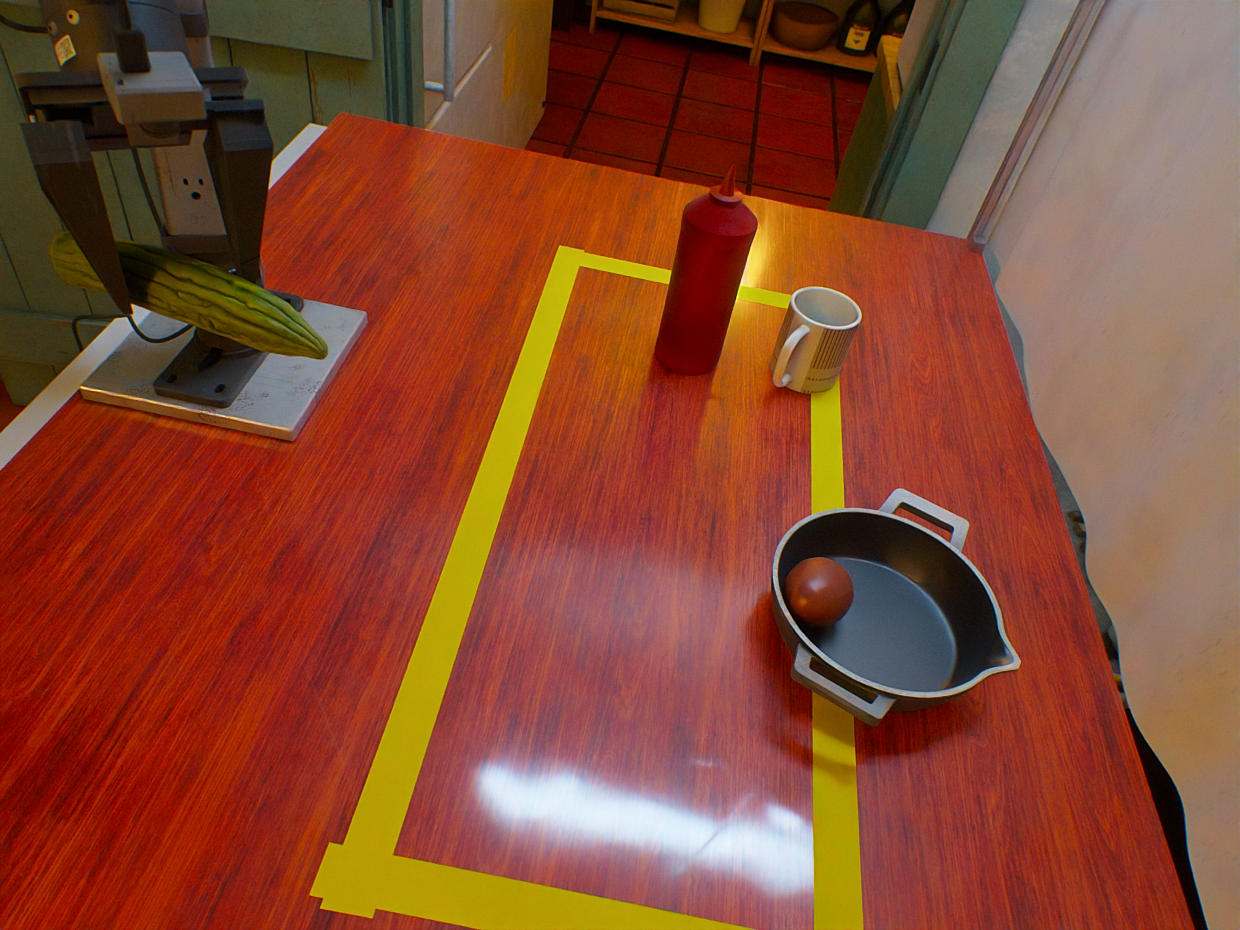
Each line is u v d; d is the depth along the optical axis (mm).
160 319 938
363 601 742
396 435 888
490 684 703
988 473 975
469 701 689
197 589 728
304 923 564
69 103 425
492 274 1117
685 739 692
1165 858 679
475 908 583
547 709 694
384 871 592
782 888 621
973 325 1191
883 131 1851
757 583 816
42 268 1814
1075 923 634
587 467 893
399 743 657
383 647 713
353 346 978
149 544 753
